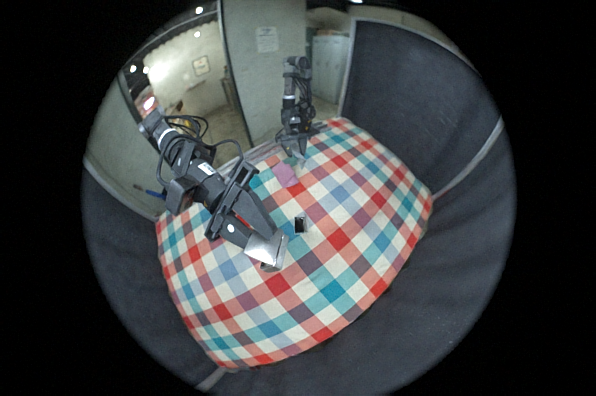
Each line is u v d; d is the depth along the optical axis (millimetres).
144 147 484
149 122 121
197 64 1261
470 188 176
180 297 273
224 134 1971
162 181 101
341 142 680
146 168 604
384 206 488
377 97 517
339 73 1787
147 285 161
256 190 529
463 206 206
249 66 661
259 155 621
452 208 277
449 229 227
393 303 226
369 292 327
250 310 304
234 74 654
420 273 241
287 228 453
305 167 586
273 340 243
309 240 432
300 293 343
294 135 497
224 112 2536
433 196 482
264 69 757
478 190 123
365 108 635
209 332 217
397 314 172
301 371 113
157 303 153
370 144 687
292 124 441
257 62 662
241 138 1860
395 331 124
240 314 291
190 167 156
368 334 174
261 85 889
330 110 2333
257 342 232
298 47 667
